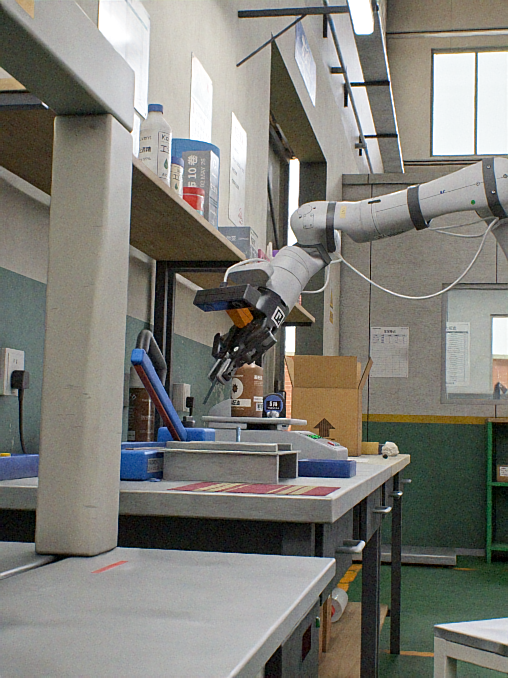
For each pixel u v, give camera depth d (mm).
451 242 8140
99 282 1159
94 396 1147
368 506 2290
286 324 4510
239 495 1370
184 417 2000
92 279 1160
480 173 1618
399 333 8145
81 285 1162
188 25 3358
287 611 832
